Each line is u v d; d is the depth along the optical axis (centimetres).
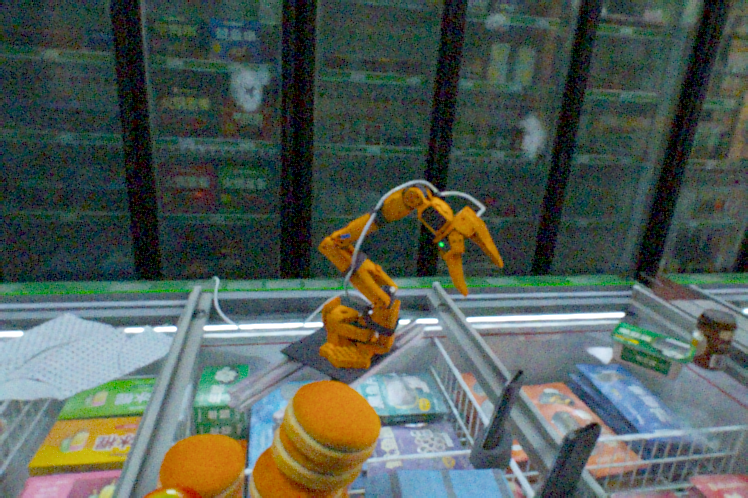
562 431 108.7
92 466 82.7
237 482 58.2
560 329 128.2
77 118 198.0
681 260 283.9
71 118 196.3
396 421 108.1
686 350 98.0
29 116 195.5
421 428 102.6
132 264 224.7
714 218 273.8
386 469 91.6
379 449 95.6
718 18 218.0
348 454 48.1
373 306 77.9
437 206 69.0
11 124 194.8
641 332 101.7
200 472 56.0
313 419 47.9
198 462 57.1
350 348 81.9
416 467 92.4
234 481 57.4
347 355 79.8
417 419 109.0
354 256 71.3
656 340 98.8
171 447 60.2
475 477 60.8
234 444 61.2
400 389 112.0
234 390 72.7
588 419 110.3
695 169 317.0
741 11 285.3
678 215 272.8
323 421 47.9
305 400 49.8
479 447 65.0
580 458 54.9
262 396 75.6
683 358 92.4
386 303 75.1
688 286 134.0
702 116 303.1
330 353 80.1
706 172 317.1
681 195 264.6
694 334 98.9
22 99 195.4
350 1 199.3
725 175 320.7
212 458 57.9
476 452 65.0
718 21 218.2
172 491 49.4
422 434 100.0
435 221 68.9
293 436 48.6
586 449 54.5
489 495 58.4
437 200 71.0
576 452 53.5
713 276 146.3
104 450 85.1
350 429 48.3
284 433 51.4
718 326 94.3
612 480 102.9
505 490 58.7
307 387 51.9
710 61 223.9
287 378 79.8
